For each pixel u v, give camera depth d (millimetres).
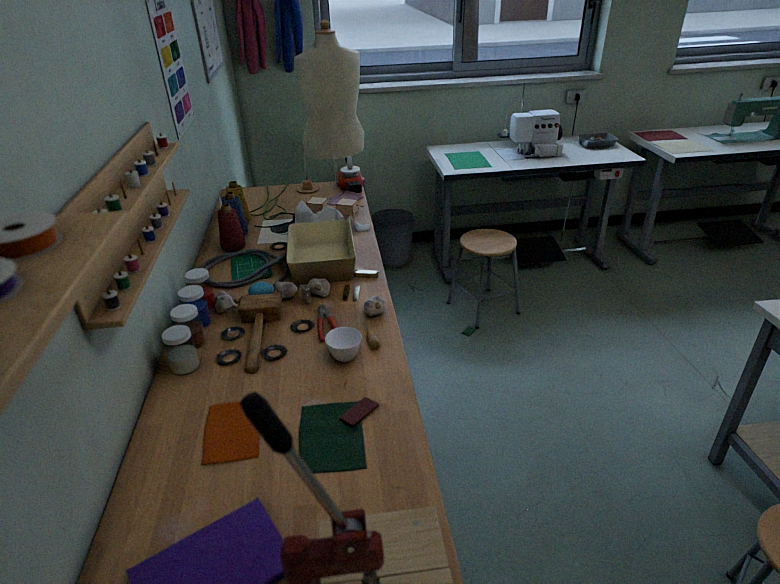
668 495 2085
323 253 1923
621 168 3136
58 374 933
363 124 3496
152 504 1058
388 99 3435
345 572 795
